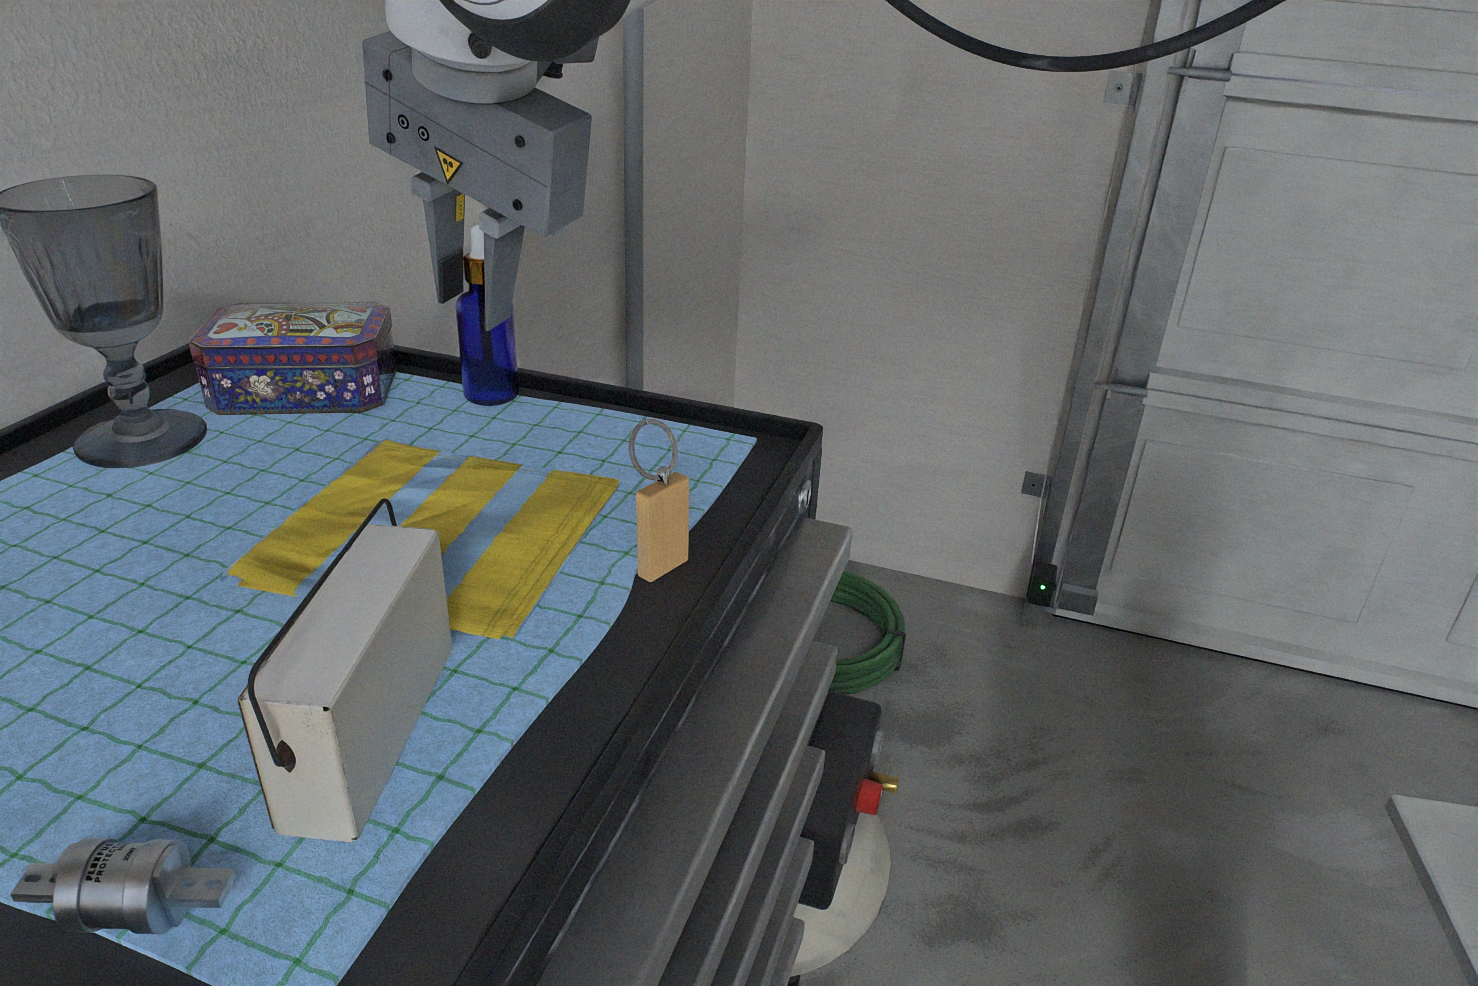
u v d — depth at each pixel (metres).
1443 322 1.647
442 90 0.514
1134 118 1.679
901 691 1.899
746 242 2.006
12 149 0.599
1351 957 1.437
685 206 1.678
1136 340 1.796
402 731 0.400
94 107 0.645
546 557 0.517
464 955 0.330
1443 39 1.479
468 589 0.491
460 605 0.479
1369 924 1.487
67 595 0.480
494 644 0.463
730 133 1.818
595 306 1.425
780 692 0.505
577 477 0.589
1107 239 1.782
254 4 0.750
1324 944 1.455
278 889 0.345
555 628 0.475
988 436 2.029
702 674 0.489
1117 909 1.497
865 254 1.938
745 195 1.961
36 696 0.420
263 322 0.647
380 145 0.584
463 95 0.514
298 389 0.646
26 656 0.441
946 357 1.981
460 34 0.481
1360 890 1.540
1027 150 1.757
